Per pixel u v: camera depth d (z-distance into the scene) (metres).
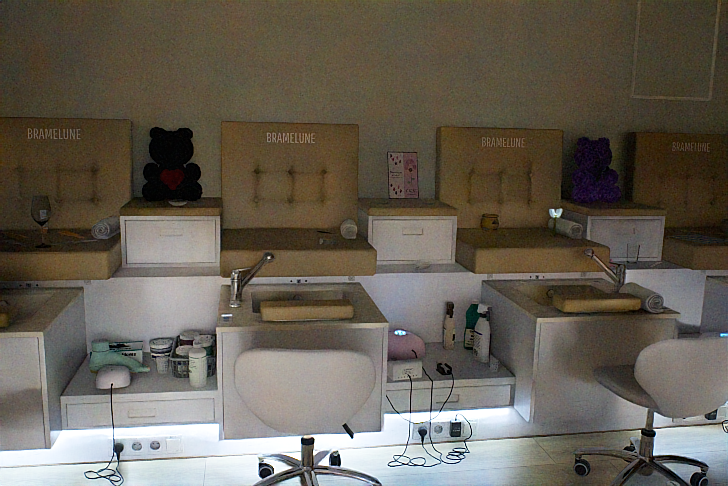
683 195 4.089
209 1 3.545
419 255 3.511
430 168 3.914
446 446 2.944
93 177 3.487
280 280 3.192
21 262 2.911
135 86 3.554
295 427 2.182
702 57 4.162
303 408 2.137
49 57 3.455
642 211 3.684
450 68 3.833
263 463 2.634
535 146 3.884
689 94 4.189
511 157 3.866
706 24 4.128
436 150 3.865
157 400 2.694
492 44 3.851
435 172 3.889
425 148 3.888
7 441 2.454
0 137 3.376
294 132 3.633
